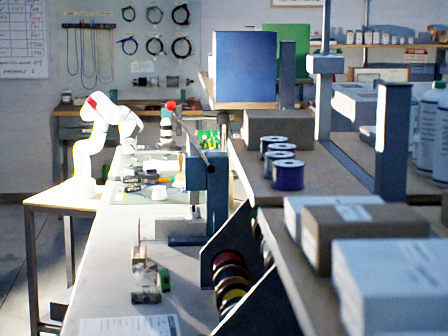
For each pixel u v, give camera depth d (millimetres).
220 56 3232
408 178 1939
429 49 6697
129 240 2903
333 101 2935
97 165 6716
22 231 5962
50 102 6565
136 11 6423
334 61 2359
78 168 3862
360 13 6584
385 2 6578
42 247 5590
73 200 3831
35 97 6546
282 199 1767
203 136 4537
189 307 2287
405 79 6405
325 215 1297
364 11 6583
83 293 2390
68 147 6662
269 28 4158
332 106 2954
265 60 3255
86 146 3852
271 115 2295
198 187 2836
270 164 1908
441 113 1815
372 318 958
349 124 2684
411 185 1869
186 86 6593
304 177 1946
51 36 6442
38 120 6592
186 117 3868
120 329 2133
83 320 2189
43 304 4569
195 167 2818
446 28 6527
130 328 2140
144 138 6693
